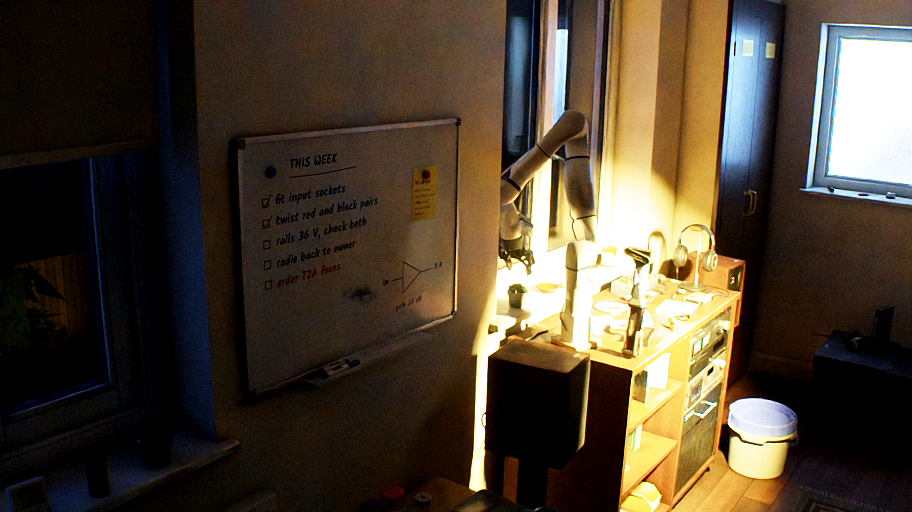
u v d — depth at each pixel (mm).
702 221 3761
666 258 3851
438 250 2339
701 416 3091
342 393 2122
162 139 1703
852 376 3750
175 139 1674
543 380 2318
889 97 4116
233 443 1799
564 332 2620
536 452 2381
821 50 4148
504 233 2694
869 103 4185
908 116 4076
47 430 1656
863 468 3533
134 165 1713
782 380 4547
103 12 1513
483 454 2766
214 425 1788
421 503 2326
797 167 4312
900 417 3656
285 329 1901
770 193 4431
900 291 4097
